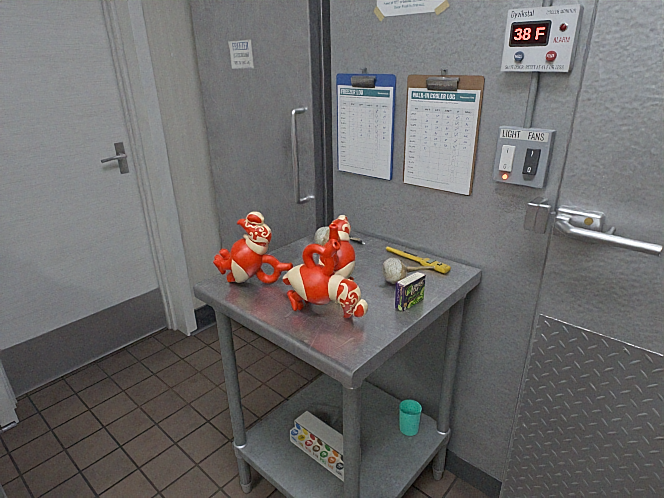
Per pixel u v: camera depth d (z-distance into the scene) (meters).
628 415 1.103
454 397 1.531
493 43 1.083
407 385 1.670
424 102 1.246
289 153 1.730
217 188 2.156
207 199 2.368
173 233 2.253
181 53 2.056
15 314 1.966
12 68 1.733
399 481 1.355
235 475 1.663
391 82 1.297
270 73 1.660
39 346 2.076
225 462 1.717
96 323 2.254
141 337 2.470
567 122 1.029
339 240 1.147
